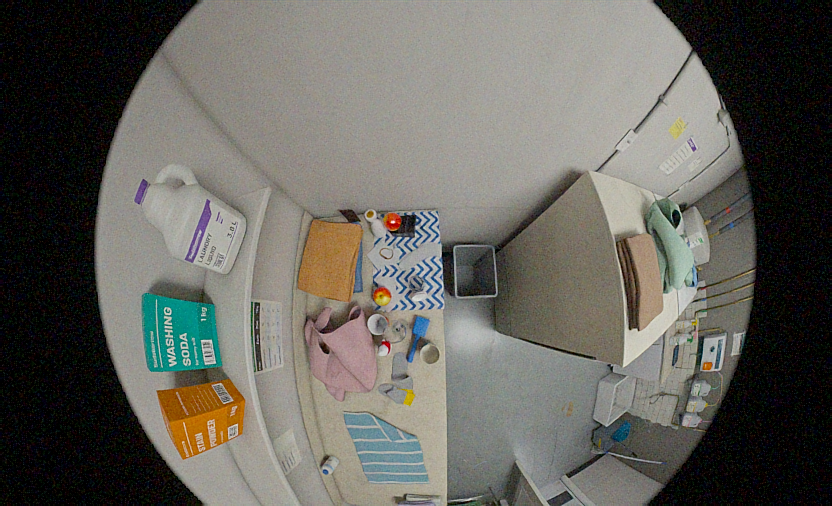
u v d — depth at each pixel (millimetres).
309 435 507
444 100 374
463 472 1089
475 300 1657
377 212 930
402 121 434
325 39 181
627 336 312
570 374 1373
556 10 93
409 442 594
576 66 202
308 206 800
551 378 1387
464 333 1576
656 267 305
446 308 1644
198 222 163
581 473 687
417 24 186
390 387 685
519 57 234
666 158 288
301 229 796
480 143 516
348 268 714
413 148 537
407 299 799
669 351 515
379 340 750
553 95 306
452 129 467
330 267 716
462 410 1355
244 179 420
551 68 235
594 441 901
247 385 202
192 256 161
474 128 460
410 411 652
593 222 493
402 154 560
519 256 1135
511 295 1261
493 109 390
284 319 629
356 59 246
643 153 348
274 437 325
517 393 1374
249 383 205
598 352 418
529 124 419
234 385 196
